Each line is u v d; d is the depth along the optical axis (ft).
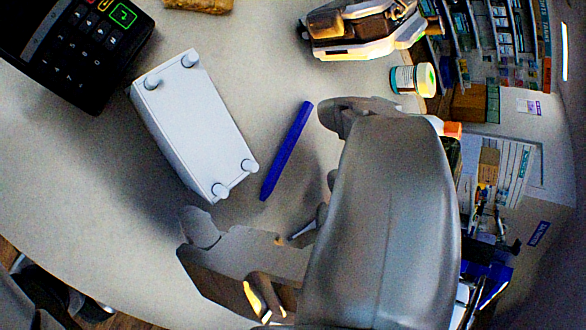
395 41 0.581
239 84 0.703
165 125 0.384
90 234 0.489
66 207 0.436
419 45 8.159
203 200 0.701
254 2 0.662
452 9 6.434
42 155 0.373
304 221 0.995
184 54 0.375
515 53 5.673
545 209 6.739
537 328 4.838
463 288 2.696
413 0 0.564
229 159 0.478
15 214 0.322
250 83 0.726
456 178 0.821
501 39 5.454
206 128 0.435
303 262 0.226
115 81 0.406
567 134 6.303
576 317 1.956
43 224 0.389
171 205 0.638
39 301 0.420
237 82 0.697
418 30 0.605
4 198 0.293
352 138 0.244
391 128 0.231
